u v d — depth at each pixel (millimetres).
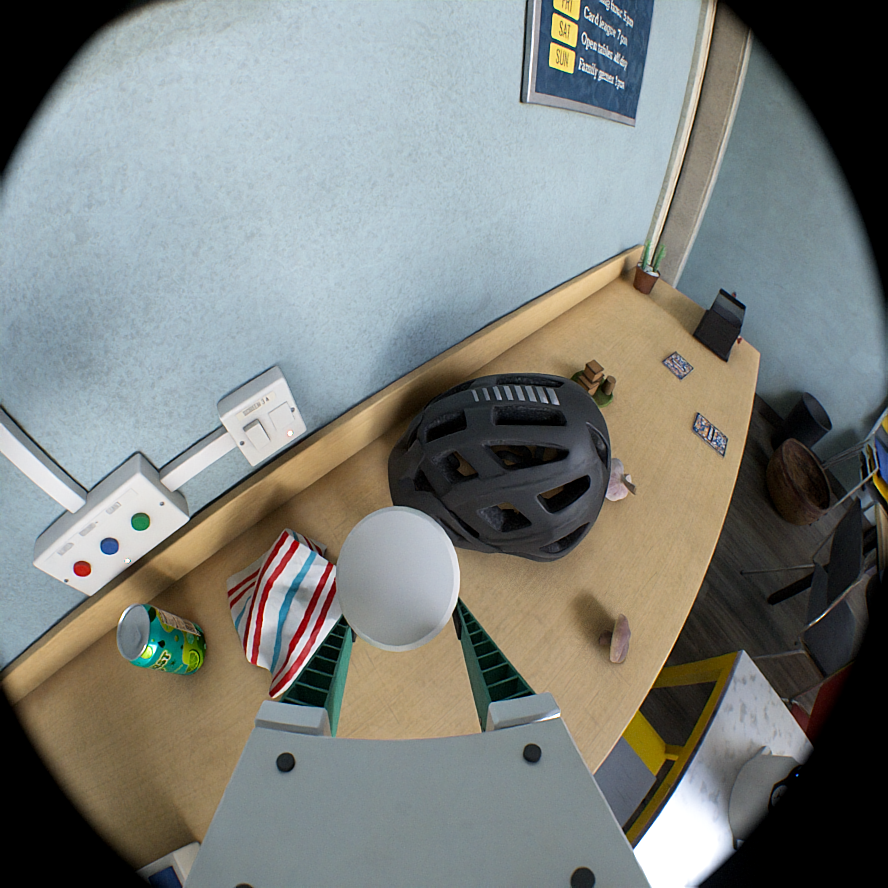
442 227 382
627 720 262
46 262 125
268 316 303
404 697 304
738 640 898
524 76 290
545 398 313
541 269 589
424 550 144
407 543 146
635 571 366
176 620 287
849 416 980
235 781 56
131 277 187
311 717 90
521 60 277
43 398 165
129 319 203
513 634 339
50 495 188
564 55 284
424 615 133
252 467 400
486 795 60
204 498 367
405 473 417
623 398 550
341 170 261
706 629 967
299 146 222
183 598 359
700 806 238
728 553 1141
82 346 179
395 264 372
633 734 711
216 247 228
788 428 1319
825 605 536
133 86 109
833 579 453
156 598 354
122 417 238
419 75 237
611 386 533
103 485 238
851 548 408
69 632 252
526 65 278
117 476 245
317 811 54
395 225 338
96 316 178
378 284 374
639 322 704
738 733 287
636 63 353
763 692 310
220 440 321
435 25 207
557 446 297
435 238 386
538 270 584
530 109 336
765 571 917
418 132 280
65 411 187
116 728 234
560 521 310
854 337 831
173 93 132
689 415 520
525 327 631
